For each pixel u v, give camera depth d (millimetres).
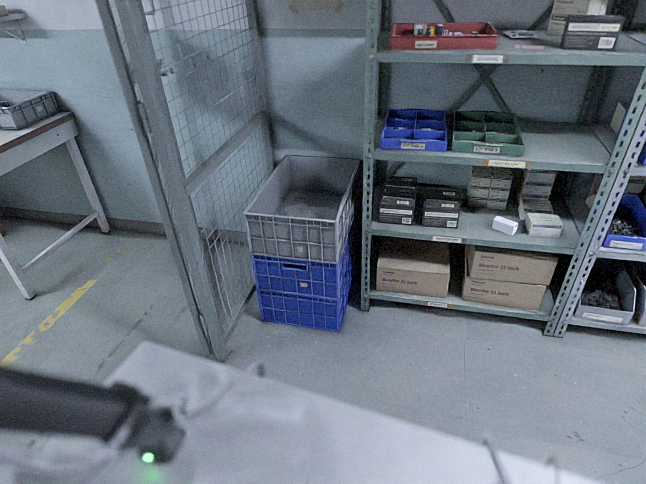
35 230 2867
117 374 751
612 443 1528
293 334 2013
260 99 2045
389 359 1872
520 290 1878
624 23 1576
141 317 2144
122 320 2132
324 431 649
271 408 684
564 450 1513
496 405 1669
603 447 1517
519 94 1809
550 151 1575
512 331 1979
